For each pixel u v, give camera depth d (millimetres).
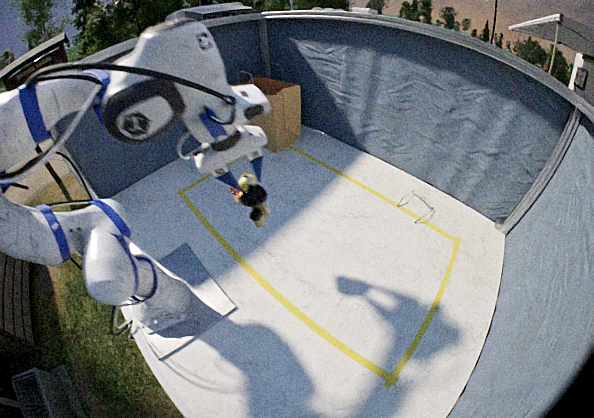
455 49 510
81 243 315
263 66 1277
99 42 11533
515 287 295
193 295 567
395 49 699
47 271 1166
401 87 765
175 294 498
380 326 448
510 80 386
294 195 891
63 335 758
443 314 413
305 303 544
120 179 951
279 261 665
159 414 520
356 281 577
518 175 464
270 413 286
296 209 832
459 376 228
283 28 1055
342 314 501
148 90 204
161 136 1036
